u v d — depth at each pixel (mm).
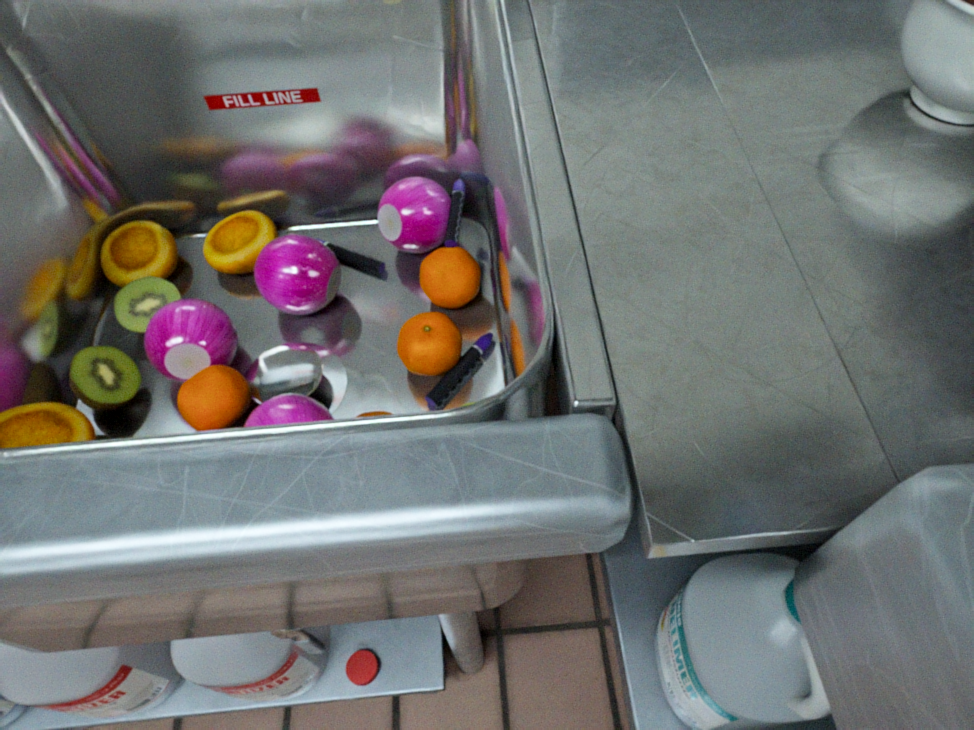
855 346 246
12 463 234
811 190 293
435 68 569
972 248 271
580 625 1011
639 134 319
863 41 358
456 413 234
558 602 1030
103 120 584
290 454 223
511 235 401
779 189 294
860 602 180
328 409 578
